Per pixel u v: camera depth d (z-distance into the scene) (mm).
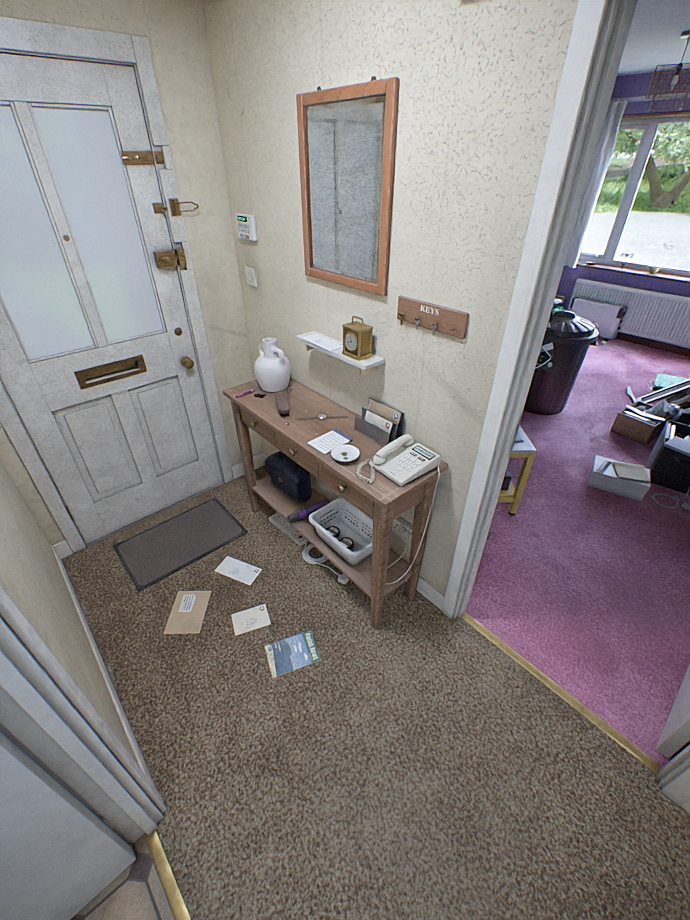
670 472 2611
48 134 1505
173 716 1585
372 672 1719
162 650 1801
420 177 1205
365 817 1336
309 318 1870
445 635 1851
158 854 1263
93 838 1063
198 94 1728
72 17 1400
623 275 4621
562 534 2349
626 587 2053
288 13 1327
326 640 1835
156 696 1645
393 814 1342
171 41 1596
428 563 1904
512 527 2394
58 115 1500
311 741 1514
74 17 1403
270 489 2371
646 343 4692
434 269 1288
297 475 2171
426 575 1952
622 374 4090
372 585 1718
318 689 1665
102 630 1879
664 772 1388
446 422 1493
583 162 923
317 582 2089
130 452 2243
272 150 1630
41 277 1673
